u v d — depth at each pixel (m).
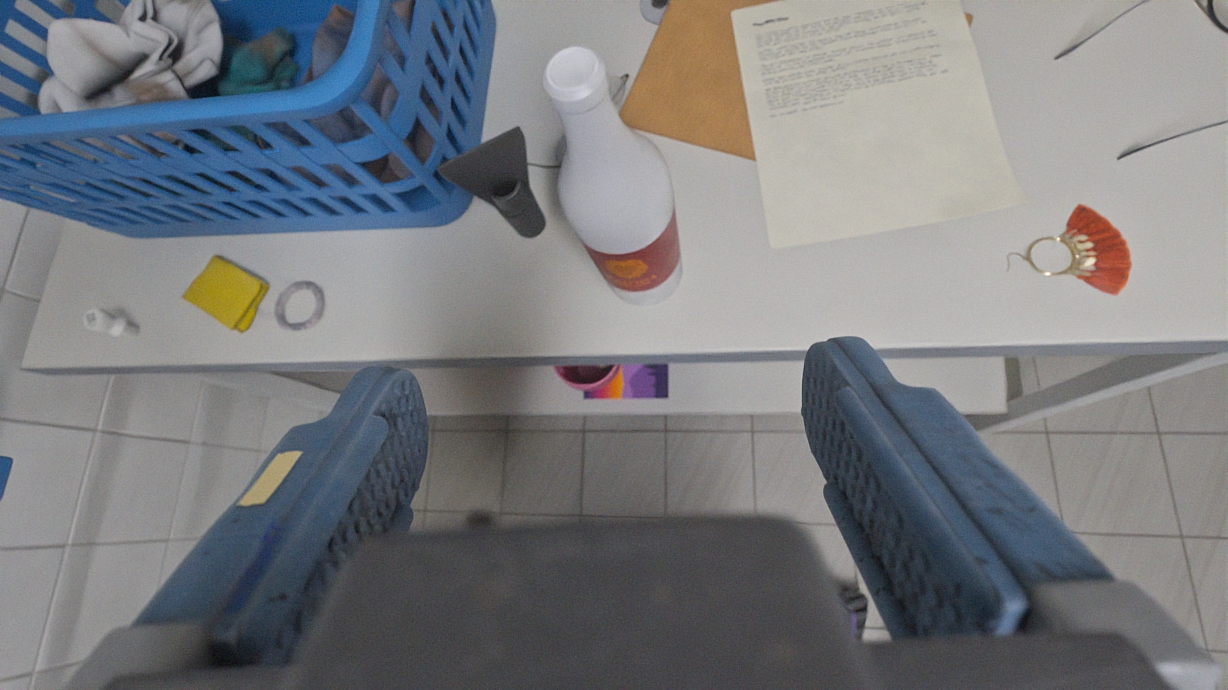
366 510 0.109
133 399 0.886
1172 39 0.535
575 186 0.391
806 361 0.133
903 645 0.053
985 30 0.575
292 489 0.094
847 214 0.551
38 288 0.767
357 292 0.643
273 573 0.080
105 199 0.593
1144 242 0.494
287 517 0.089
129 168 0.515
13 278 0.741
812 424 0.134
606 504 1.412
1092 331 0.484
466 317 0.607
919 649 0.052
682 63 0.631
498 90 0.678
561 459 1.464
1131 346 0.483
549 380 1.291
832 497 0.117
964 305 0.510
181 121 0.406
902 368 1.148
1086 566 0.070
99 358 0.693
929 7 0.589
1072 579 0.068
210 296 0.669
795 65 0.602
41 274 0.771
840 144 0.568
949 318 0.510
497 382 1.315
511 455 1.494
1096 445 1.237
